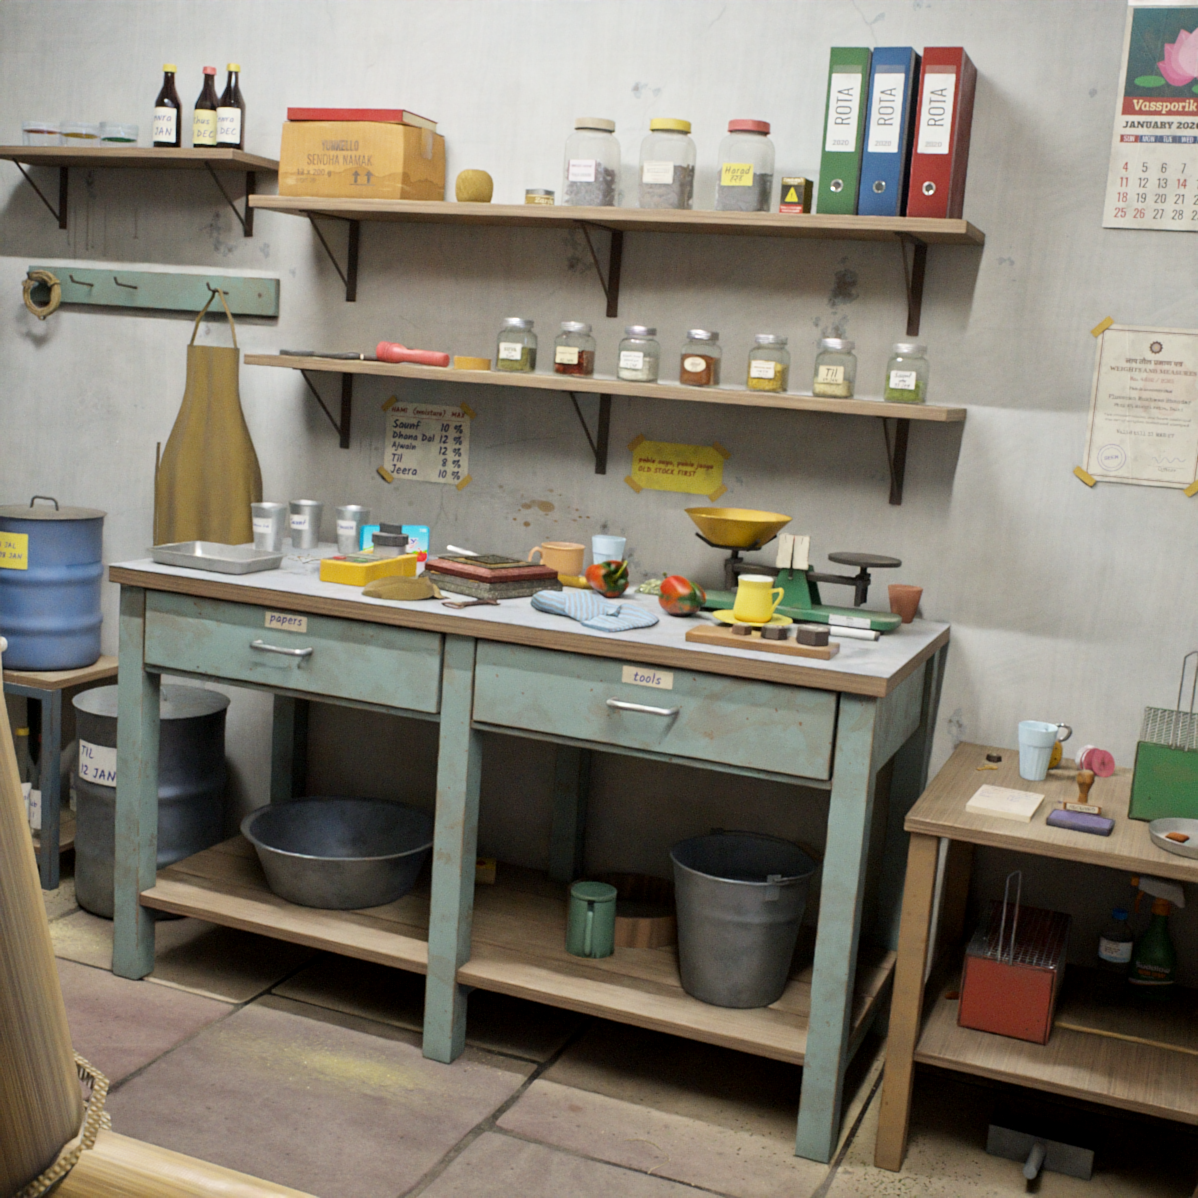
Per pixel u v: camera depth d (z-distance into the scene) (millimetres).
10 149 3445
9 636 3486
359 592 2827
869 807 2475
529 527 3295
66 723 3849
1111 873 2921
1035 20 2781
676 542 3171
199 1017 2927
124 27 3527
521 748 3368
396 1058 2820
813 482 3046
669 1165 2512
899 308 2940
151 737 3015
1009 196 2838
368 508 3338
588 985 2758
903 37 2874
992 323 2878
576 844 3274
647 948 2951
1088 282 2804
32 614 3476
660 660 2533
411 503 3396
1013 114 2817
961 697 2988
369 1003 3044
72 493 3752
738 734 2509
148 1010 2941
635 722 2576
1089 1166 2550
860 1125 2695
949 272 2896
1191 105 2697
